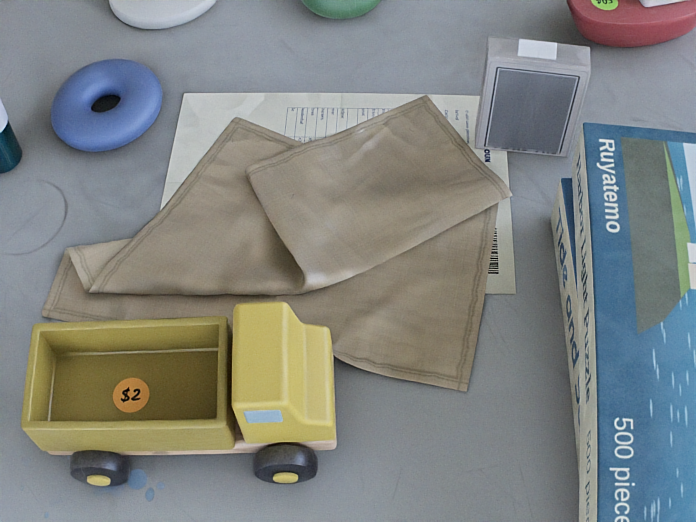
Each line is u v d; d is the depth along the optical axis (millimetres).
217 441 478
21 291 587
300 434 480
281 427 471
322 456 519
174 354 517
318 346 493
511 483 505
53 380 510
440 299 571
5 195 632
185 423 462
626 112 652
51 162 646
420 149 636
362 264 583
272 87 676
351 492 507
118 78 659
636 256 479
